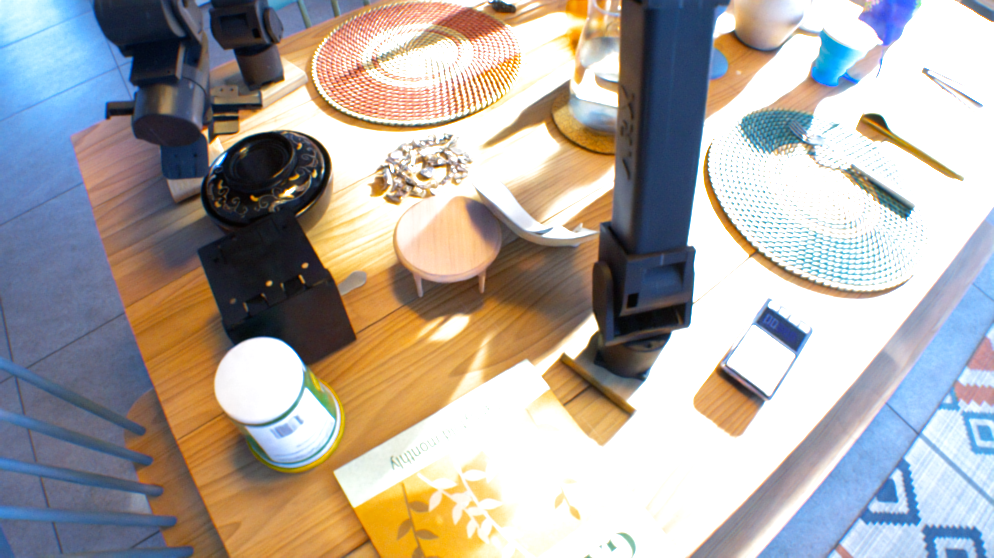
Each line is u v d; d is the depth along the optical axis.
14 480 1.145
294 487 0.482
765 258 0.635
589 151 0.727
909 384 1.325
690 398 0.537
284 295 0.471
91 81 2.005
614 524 0.463
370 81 0.796
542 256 0.632
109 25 0.413
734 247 0.643
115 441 1.216
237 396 0.415
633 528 0.461
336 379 0.545
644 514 0.468
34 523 1.094
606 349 0.518
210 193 0.577
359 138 0.735
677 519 0.470
